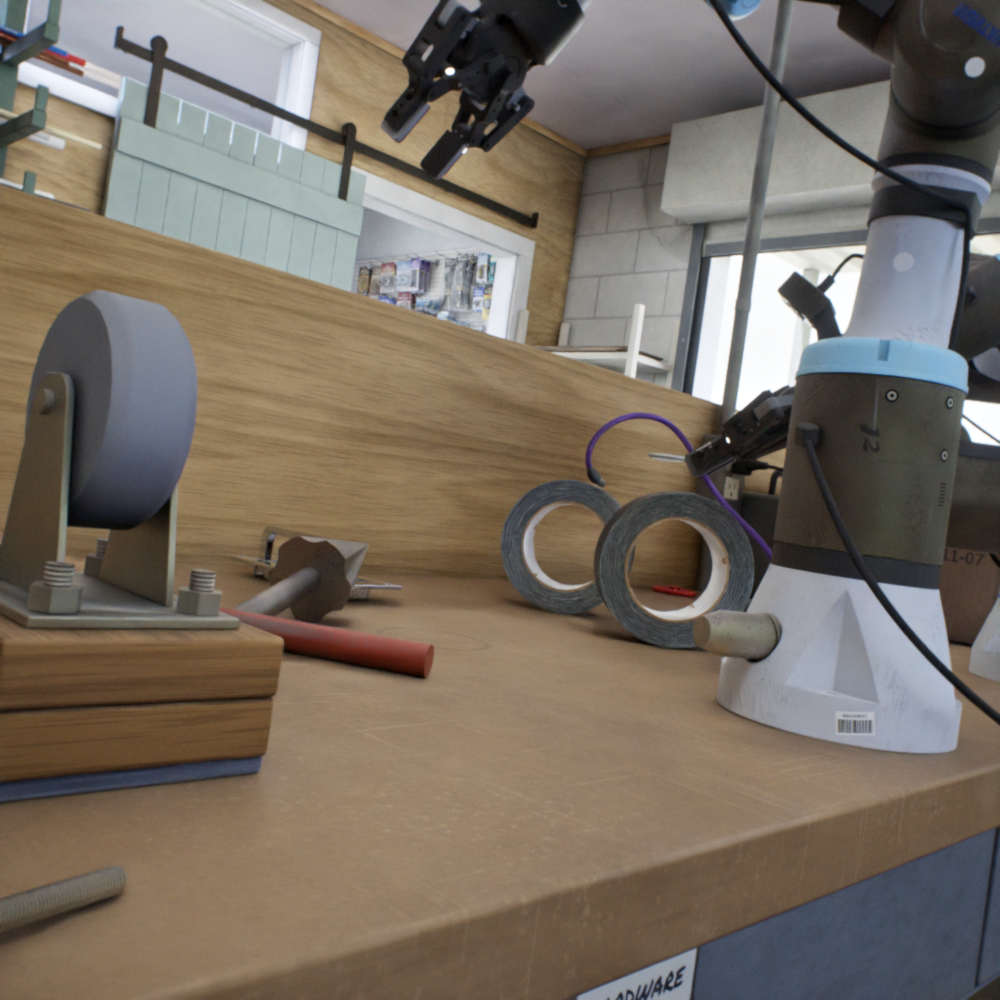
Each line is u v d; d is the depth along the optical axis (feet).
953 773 1.498
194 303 2.764
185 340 1.011
